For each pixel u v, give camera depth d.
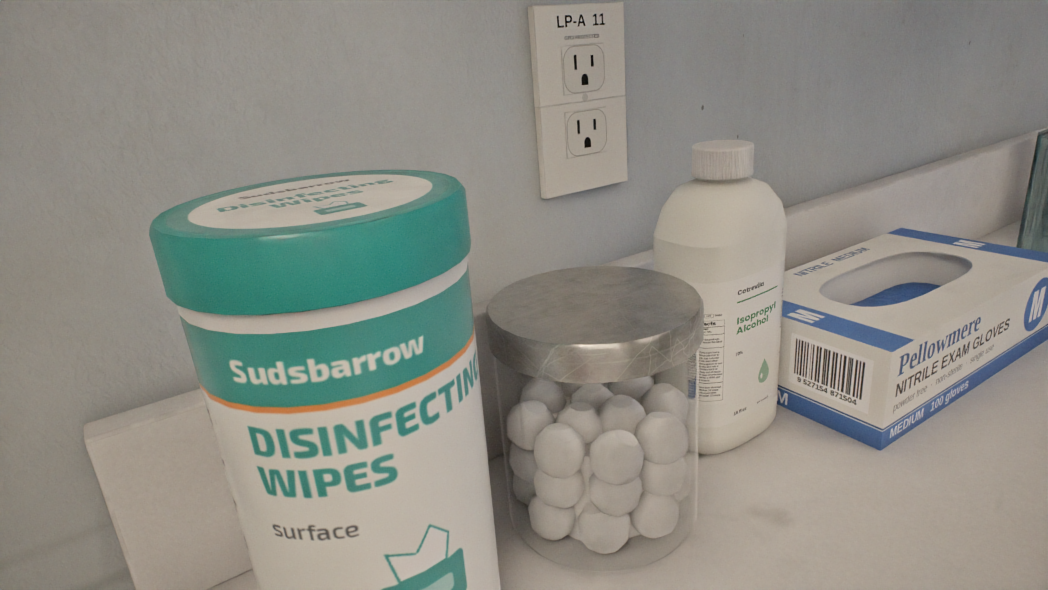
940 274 0.546
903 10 0.611
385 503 0.230
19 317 0.286
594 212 0.456
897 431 0.410
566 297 0.336
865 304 0.530
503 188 0.409
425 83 0.364
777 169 0.562
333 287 0.198
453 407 0.241
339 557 0.233
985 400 0.447
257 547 0.245
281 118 0.326
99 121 0.285
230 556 0.337
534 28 0.388
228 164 0.317
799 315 0.437
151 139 0.297
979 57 0.713
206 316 0.207
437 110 0.372
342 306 0.203
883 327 0.412
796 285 0.488
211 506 0.325
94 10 0.275
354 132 0.348
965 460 0.389
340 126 0.343
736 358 0.389
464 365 0.246
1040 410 0.432
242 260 0.192
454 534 0.253
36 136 0.274
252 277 0.194
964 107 0.722
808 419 0.440
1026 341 0.497
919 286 0.548
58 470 0.308
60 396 0.301
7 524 0.302
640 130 0.462
